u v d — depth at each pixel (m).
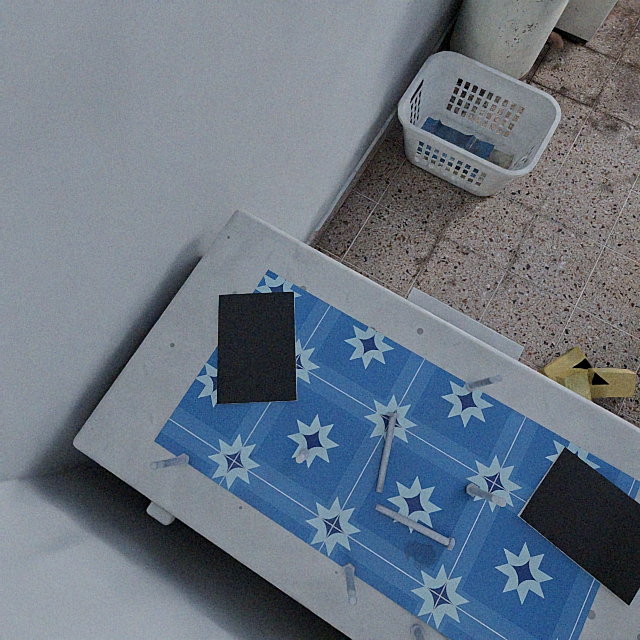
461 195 1.839
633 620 0.696
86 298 0.694
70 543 0.694
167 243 0.821
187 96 0.661
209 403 0.793
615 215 1.802
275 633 0.803
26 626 0.495
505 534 0.729
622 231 1.783
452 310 0.848
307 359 0.809
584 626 0.695
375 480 0.754
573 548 0.716
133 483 0.764
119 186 0.631
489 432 0.770
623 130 1.900
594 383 1.565
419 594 0.710
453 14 1.916
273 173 1.086
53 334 0.668
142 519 0.927
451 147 1.589
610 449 0.761
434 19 1.681
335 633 0.952
